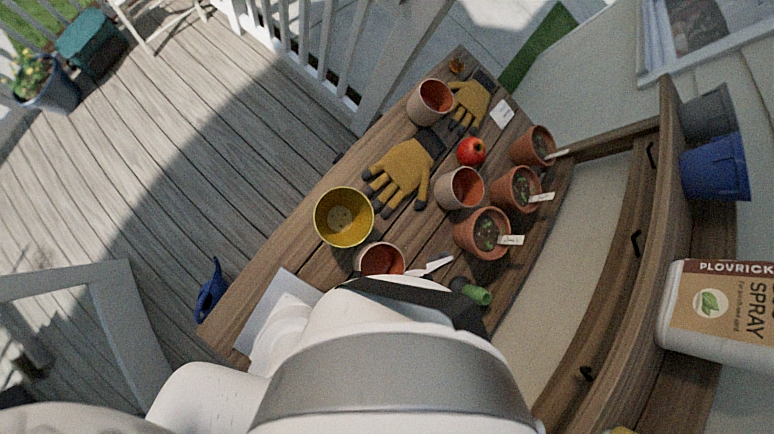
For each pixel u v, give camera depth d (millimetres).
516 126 624
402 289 80
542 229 506
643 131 360
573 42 1306
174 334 1032
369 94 970
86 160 940
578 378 233
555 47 1605
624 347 142
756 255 134
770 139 152
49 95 690
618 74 647
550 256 501
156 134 1084
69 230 883
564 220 531
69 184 897
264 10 925
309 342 57
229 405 162
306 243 463
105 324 682
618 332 156
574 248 455
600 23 1076
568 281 418
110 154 994
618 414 130
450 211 547
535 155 510
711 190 163
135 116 1048
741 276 95
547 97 1122
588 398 139
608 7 1086
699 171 173
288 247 454
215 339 400
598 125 614
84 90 936
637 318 147
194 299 1087
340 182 488
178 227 1096
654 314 150
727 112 157
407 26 579
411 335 52
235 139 1208
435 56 1574
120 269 894
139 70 1057
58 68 693
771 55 165
